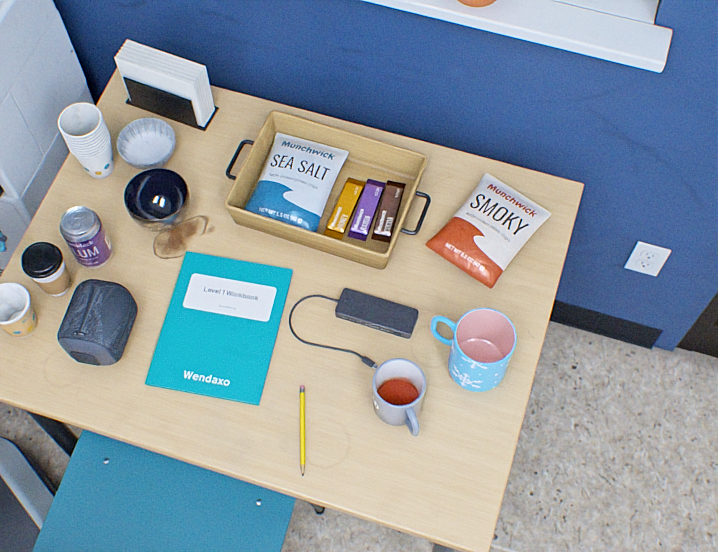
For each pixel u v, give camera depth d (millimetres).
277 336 1599
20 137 1831
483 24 1487
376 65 1776
